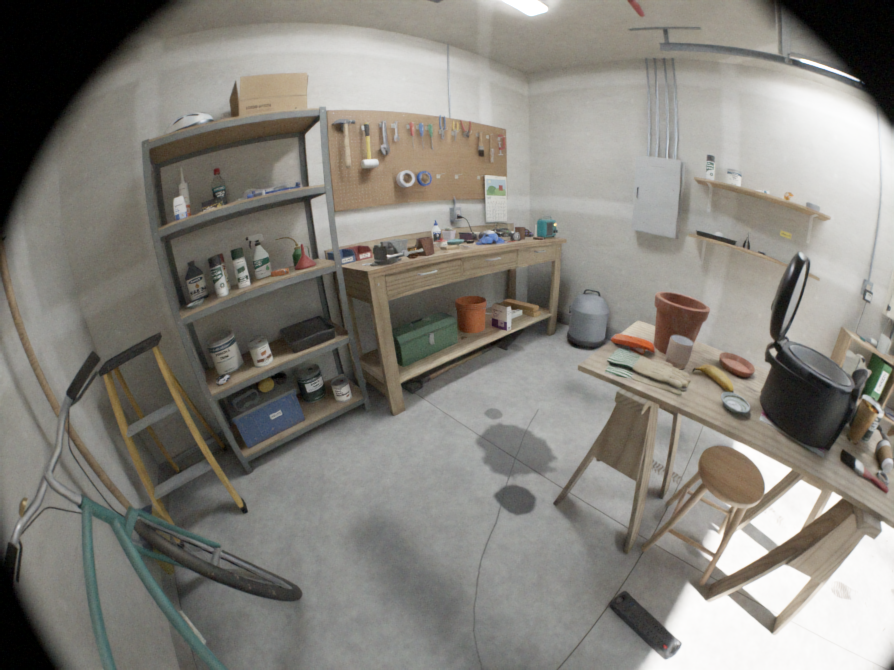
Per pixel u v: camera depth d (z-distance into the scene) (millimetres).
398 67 1338
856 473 409
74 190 428
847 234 881
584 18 924
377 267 1448
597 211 2323
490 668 782
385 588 1034
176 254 1074
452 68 1560
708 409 693
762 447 558
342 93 1243
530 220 2849
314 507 1343
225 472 1490
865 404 464
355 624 900
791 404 539
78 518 419
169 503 1238
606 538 1179
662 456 1544
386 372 1757
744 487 791
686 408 702
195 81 629
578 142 2091
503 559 1140
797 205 1010
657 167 1679
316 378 1818
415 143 1726
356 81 1244
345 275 1646
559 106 1995
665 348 941
